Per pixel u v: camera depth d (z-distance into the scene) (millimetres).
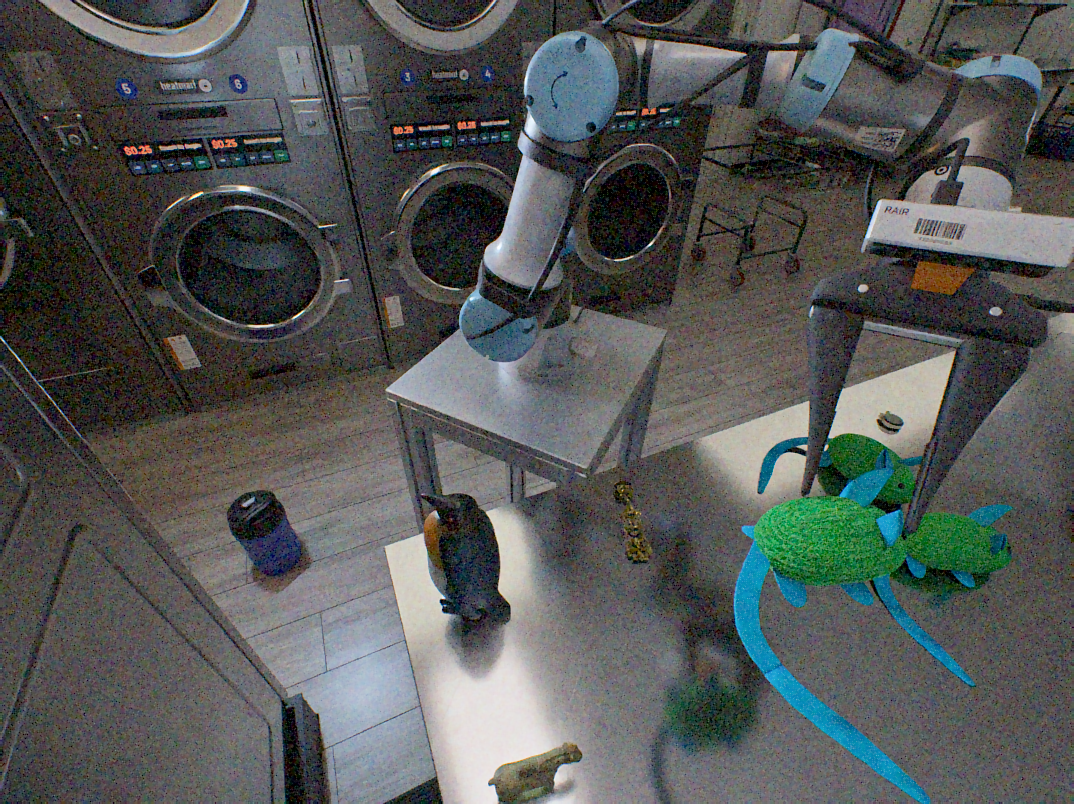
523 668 406
